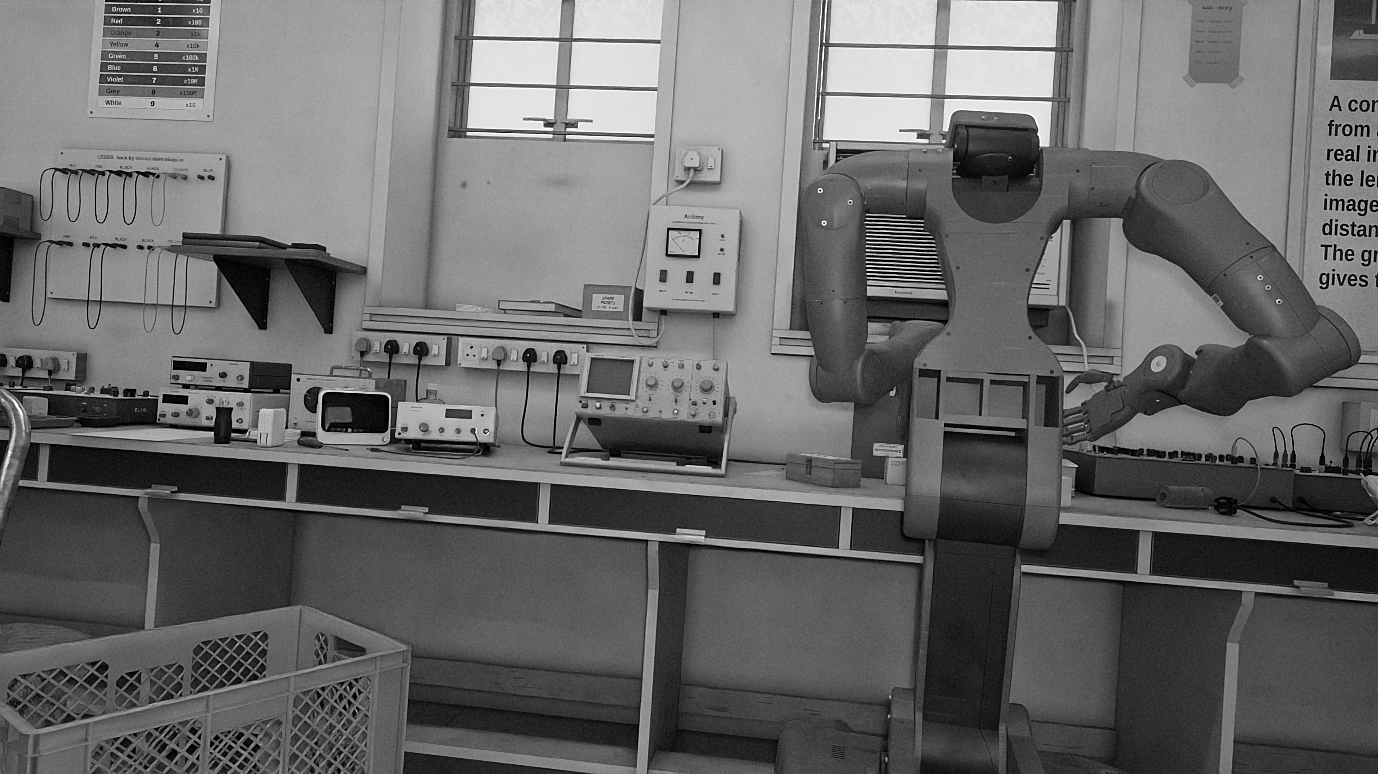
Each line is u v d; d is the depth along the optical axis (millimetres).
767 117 2327
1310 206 2166
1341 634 2145
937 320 2421
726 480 1789
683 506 1736
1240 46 2196
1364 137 2155
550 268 2695
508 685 2341
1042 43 2616
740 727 2306
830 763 1265
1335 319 1049
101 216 2521
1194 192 1157
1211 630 1725
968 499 1154
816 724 1413
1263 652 2164
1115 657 2203
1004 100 2625
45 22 2573
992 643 1227
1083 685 2211
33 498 2549
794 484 1799
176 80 2520
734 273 2234
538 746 1872
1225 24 2200
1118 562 1642
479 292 2720
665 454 2194
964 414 1242
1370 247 2149
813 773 1228
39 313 2558
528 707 2371
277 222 2479
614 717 2344
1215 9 2203
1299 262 2171
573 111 2775
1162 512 1722
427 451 1985
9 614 2518
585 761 1813
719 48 2345
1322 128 2166
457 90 2792
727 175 2336
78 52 2559
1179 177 1171
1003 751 1236
